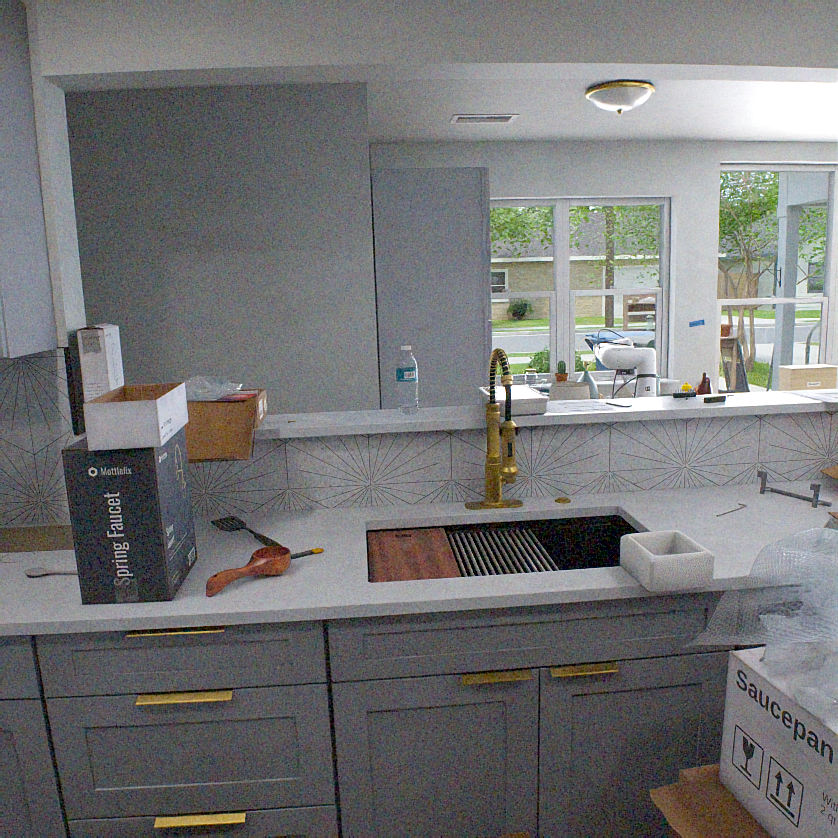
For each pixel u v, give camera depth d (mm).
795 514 1924
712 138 4596
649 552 1498
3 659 1472
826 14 1995
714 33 1983
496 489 2079
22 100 1808
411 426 2075
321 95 3139
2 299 1672
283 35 1898
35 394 2008
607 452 2173
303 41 1905
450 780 1613
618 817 1669
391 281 3652
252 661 1522
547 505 2095
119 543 1486
